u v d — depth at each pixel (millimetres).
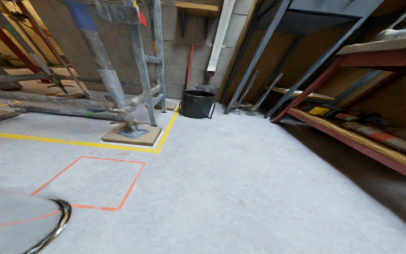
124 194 375
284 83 1221
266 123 1022
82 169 440
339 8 526
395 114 662
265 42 656
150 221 319
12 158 453
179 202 370
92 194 366
